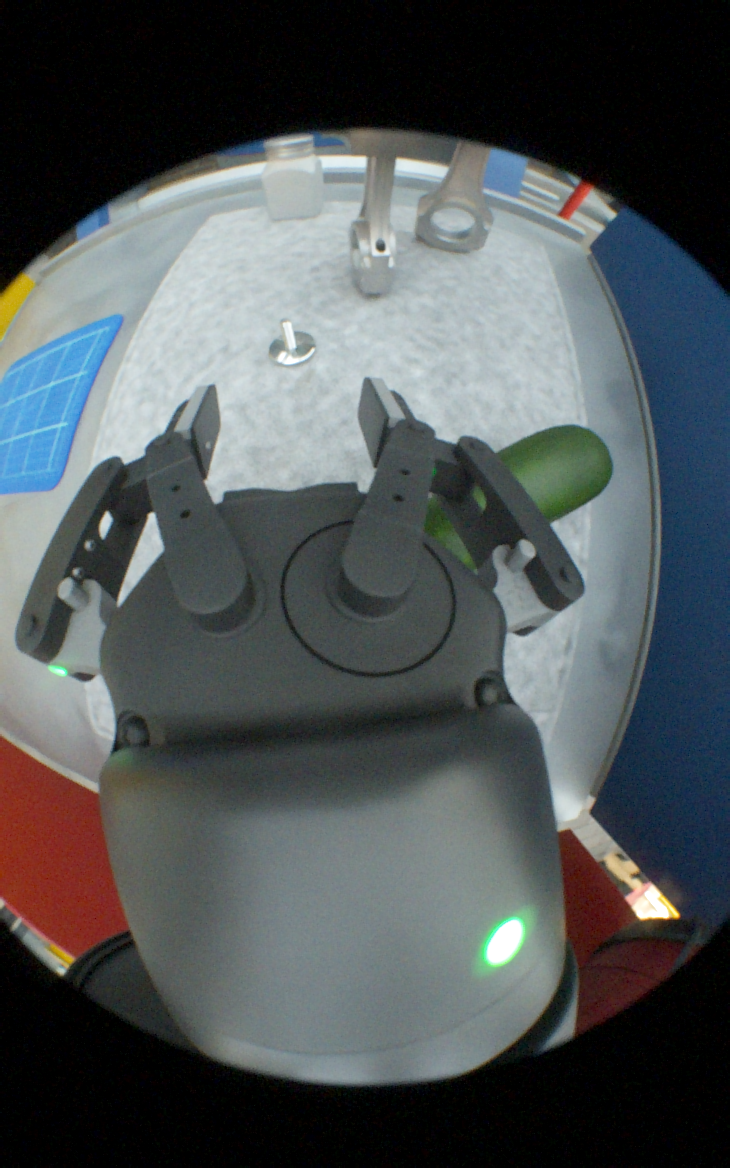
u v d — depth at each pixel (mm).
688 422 118
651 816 131
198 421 76
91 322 127
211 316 138
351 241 107
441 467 87
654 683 170
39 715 175
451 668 52
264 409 153
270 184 73
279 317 143
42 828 110
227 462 156
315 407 154
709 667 118
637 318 123
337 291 141
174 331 138
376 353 150
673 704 146
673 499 152
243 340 144
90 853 117
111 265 111
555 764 197
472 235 109
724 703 99
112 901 90
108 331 131
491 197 106
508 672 179
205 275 129
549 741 189
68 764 182
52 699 174
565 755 196
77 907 69
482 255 135
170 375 144
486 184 91
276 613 52
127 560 74
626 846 141
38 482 147
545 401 157
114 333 132
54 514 155
